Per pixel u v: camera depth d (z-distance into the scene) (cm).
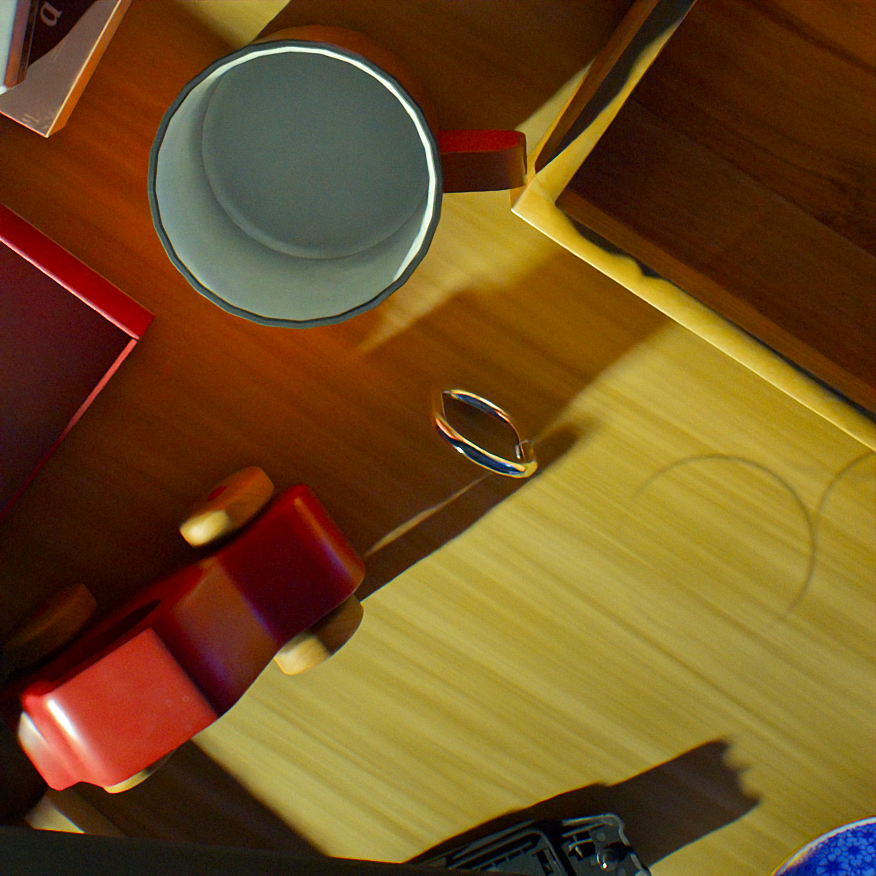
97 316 59.2
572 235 53.3
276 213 58.7
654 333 58.7
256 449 59.7
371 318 59.1
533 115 58.2
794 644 59.4
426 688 60.1
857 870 58.8
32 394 59.6
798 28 56.5
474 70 58.2
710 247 57.3
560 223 53.3
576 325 58.8
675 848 60.2
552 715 60.0
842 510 58.9
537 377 59.0
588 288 58.7
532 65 58.1
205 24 58.5
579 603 59.6
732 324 53.3
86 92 58.9
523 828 59.8
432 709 60.2
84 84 58.3
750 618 59.4
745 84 56.8
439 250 58.8
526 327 58.9
